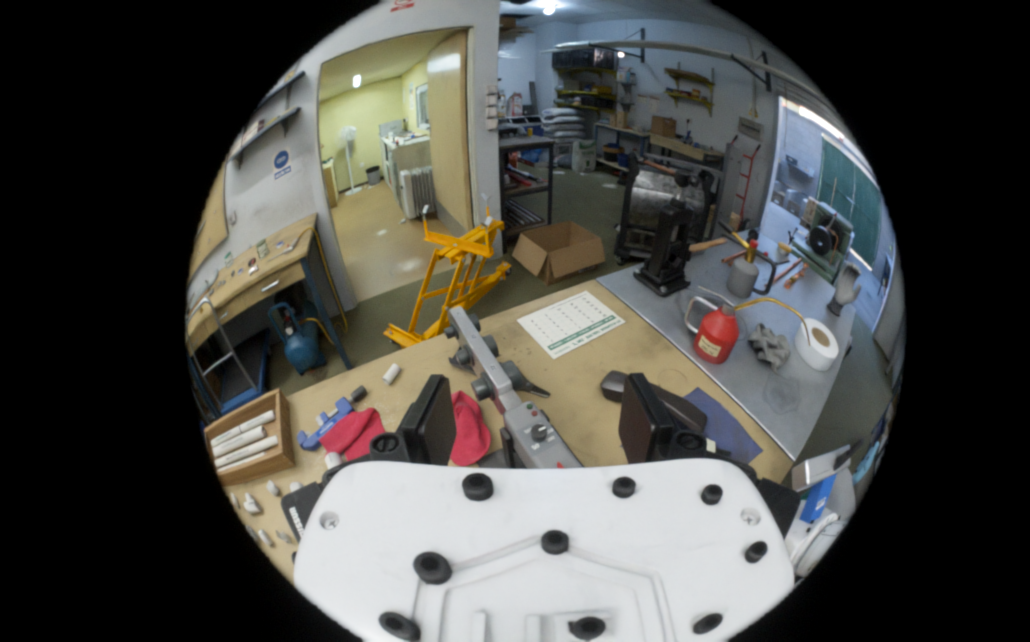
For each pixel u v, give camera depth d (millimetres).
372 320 2023
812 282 952
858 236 3515
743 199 3086
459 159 2117
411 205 3023
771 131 2449
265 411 477
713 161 3264
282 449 393
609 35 3570
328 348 1808
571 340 693
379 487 54
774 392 577
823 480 167
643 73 3585
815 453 1223
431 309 2115
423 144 2918
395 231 3066
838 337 711
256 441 420
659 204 2163
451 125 2044
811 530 146
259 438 421
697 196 2036
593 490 57
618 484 56
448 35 1610
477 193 2178
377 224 3247
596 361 652
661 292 810
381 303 2162
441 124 2238
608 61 3727
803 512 179
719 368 636
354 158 4270
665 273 802
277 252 1192
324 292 1909
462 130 1921
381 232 3071
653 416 102
